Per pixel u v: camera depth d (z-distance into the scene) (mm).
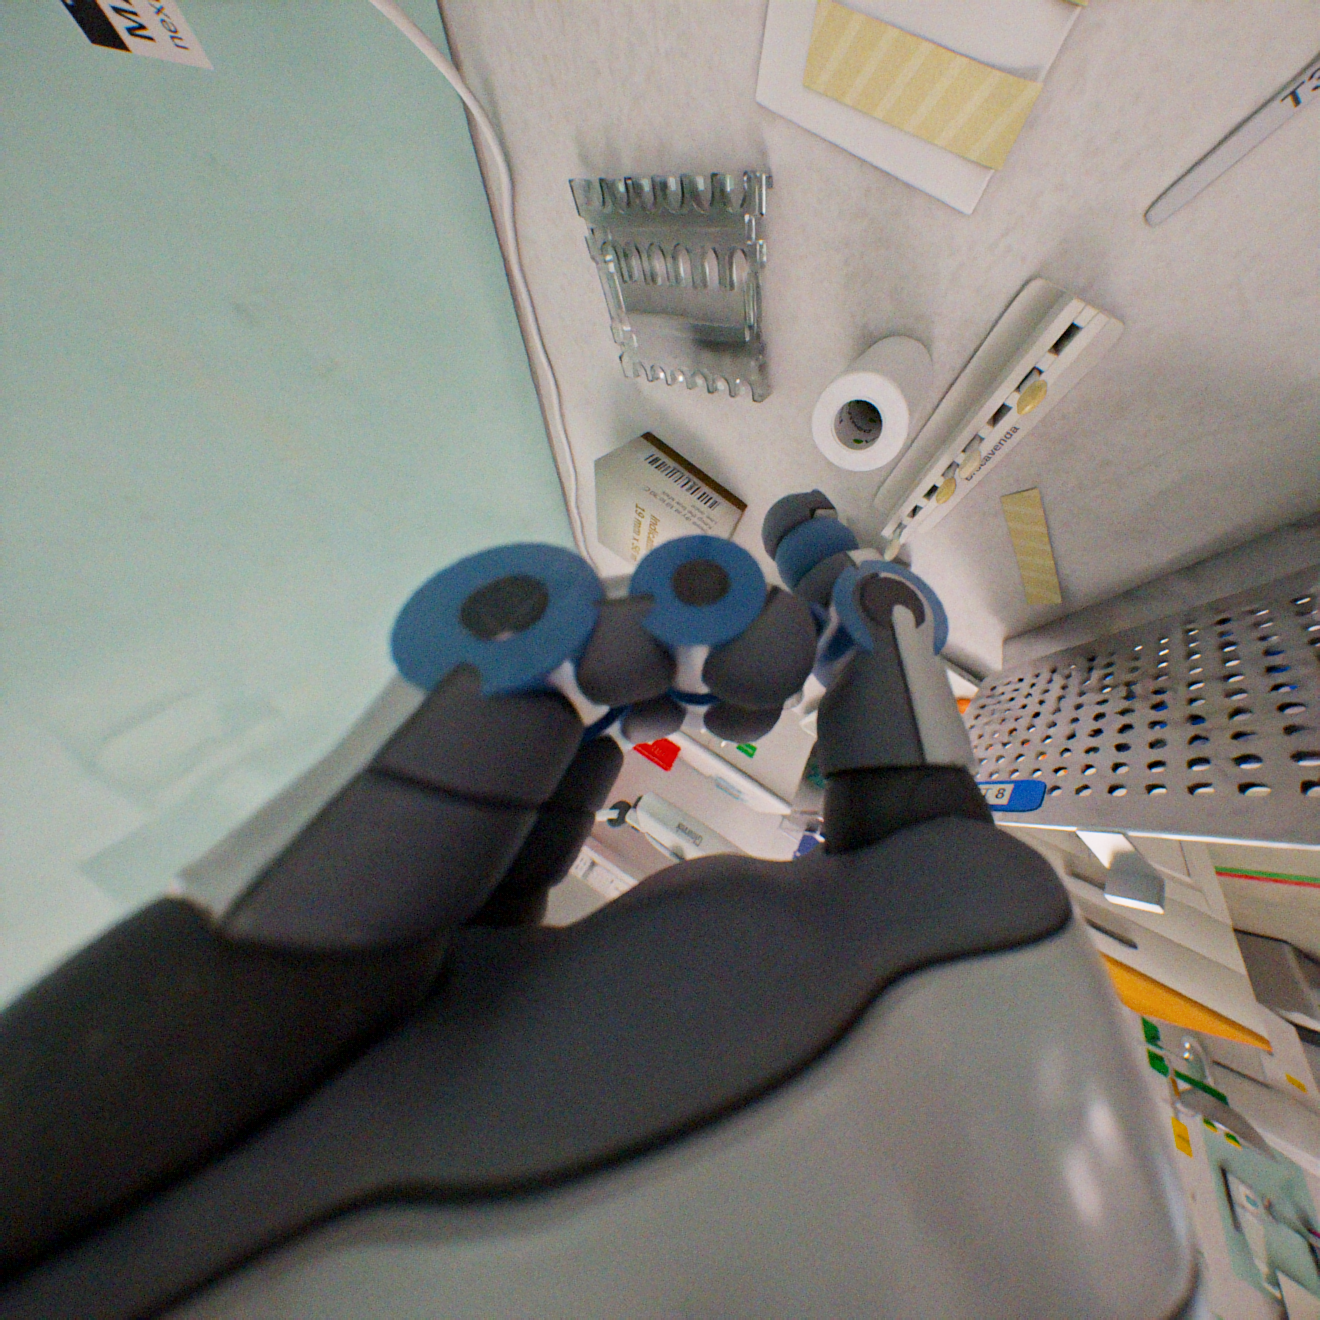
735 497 309
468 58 183
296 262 179
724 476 301
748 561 55
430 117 191
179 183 144
